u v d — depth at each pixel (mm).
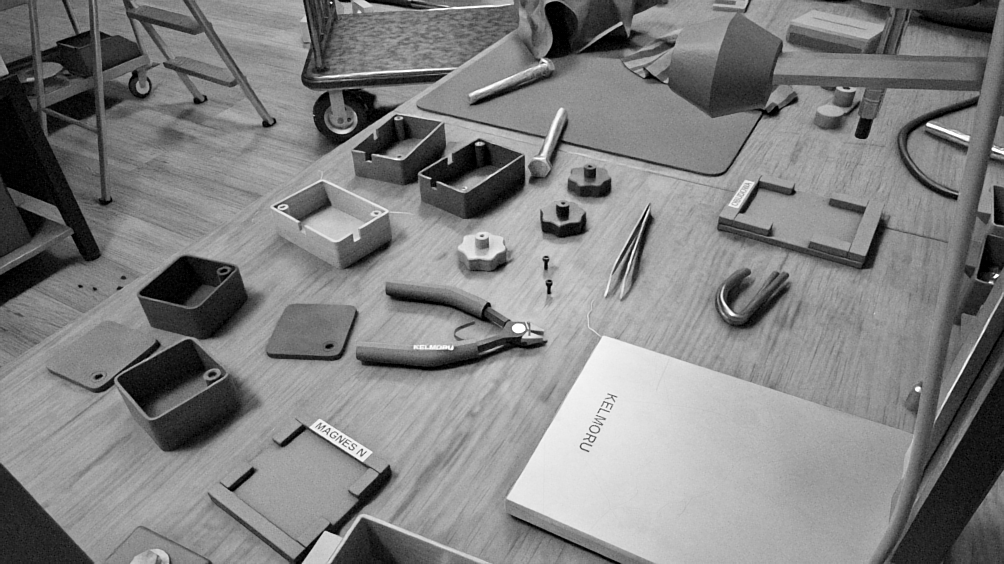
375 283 535
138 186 2443
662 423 402
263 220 607
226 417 436
